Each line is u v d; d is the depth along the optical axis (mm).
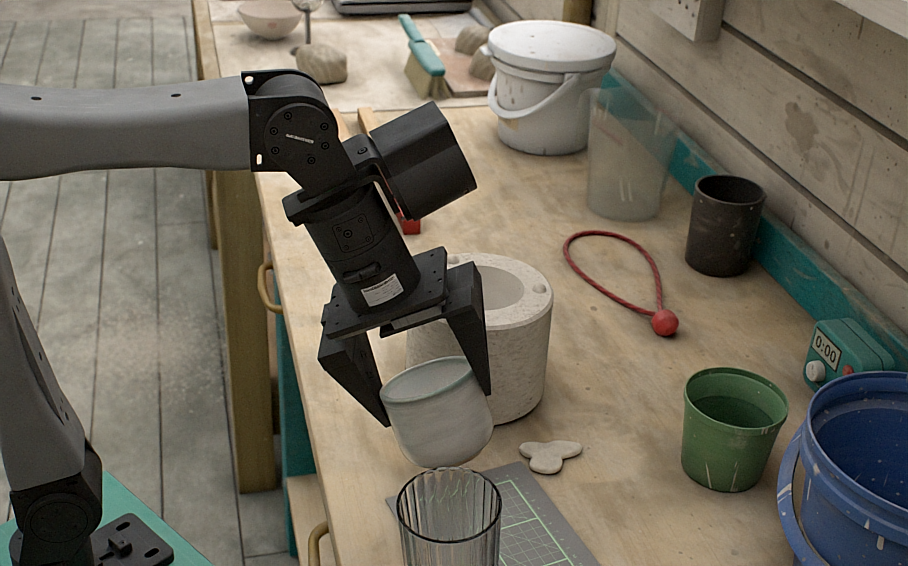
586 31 1560
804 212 1217
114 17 4750
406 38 2141
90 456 866
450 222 1345
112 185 3288
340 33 2149
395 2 2248
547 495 908
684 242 1327
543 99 1483
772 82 1259
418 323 812
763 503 916
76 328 2598
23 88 704
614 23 1697
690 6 1368
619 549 860
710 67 1404
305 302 1164
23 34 4491
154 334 2591
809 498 789
